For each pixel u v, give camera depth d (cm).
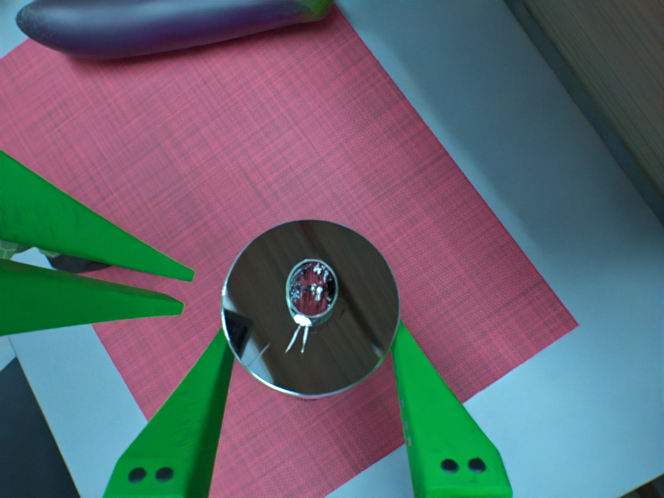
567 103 37.2
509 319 36.0
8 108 42.9
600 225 36.0
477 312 36.3
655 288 35.1
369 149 38.5
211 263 39.2
